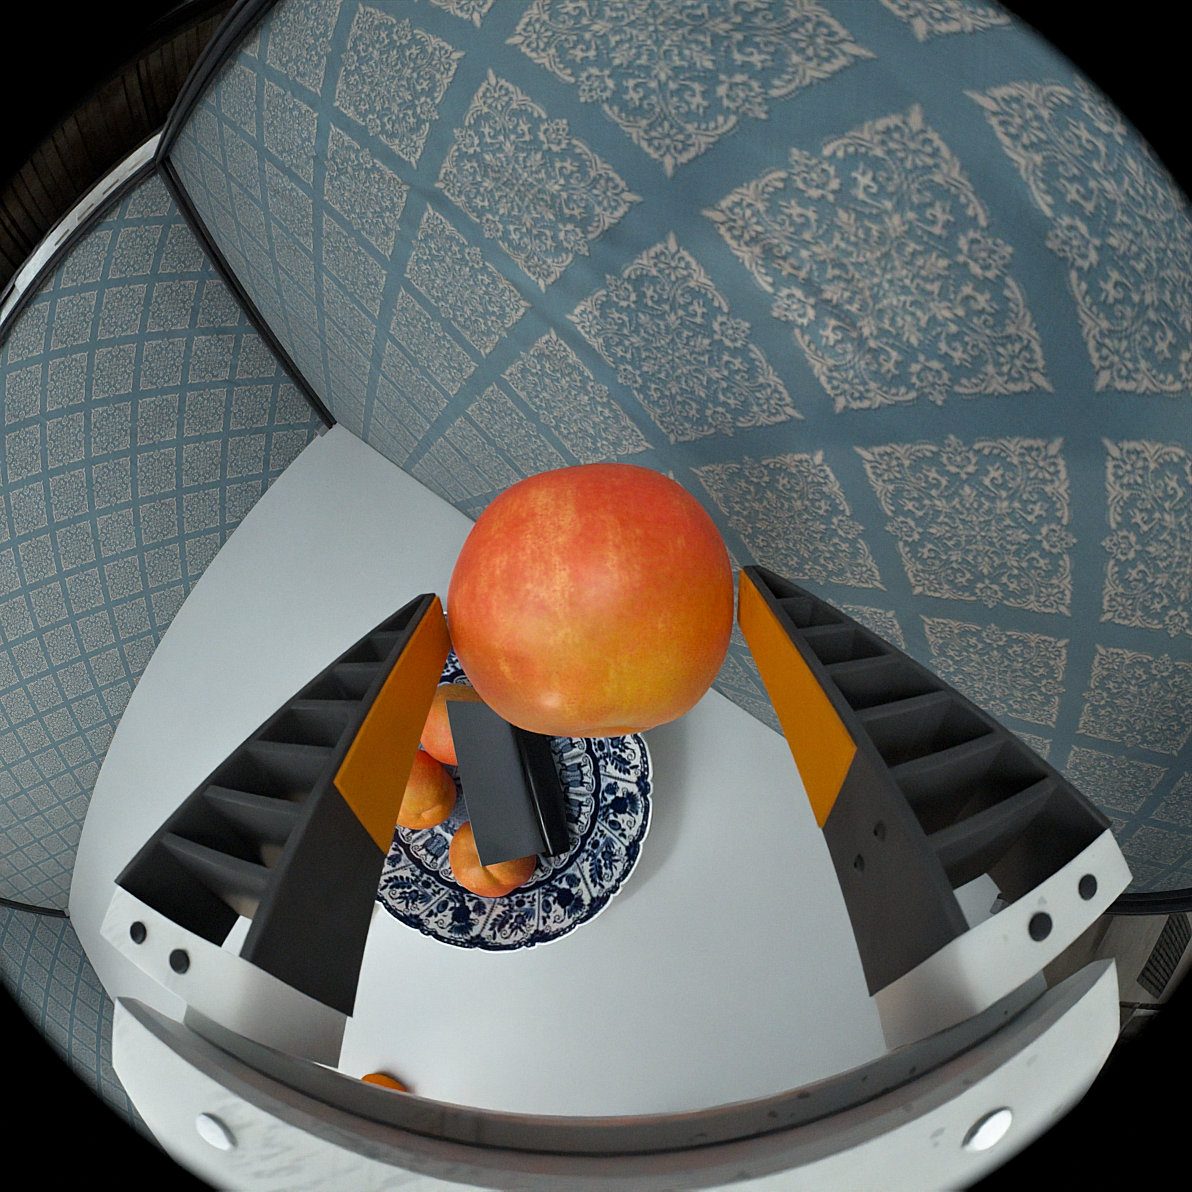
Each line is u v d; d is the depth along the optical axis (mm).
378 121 112
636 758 417
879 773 56
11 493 236
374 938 413
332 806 64
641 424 210
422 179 140
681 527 113
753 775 455
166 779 513
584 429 247
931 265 69
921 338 88
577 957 395
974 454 100
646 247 123
